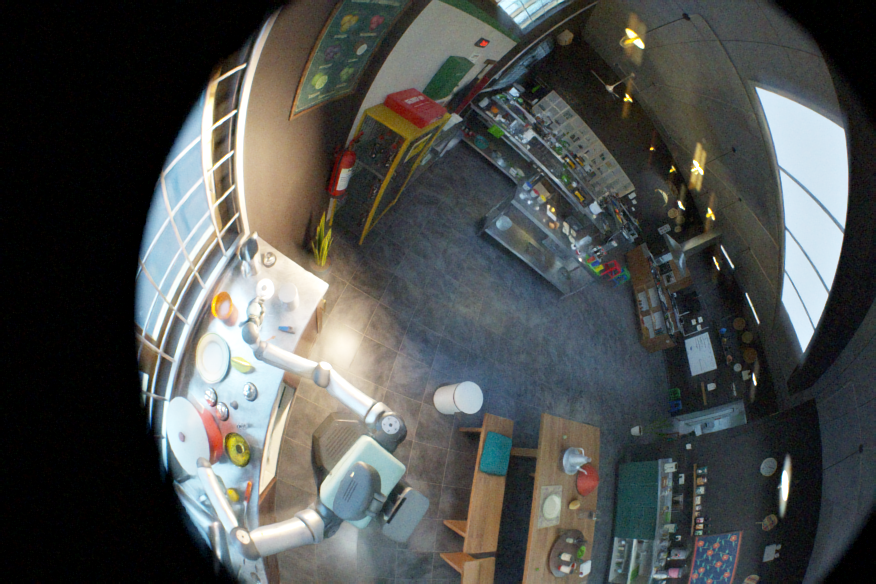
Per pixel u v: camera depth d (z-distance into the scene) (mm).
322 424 1088
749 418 4875
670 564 2080
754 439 2407
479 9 659
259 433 456
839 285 662
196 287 265
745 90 942
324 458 968
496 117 3249
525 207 2725
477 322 2660
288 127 418
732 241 5258
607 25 2123
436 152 3088
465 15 657
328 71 361
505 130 3312
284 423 970
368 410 690
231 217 391
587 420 3488
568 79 5477
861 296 472
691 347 7536
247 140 236
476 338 2574
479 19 800
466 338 2479
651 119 6002
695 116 2655
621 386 4730
